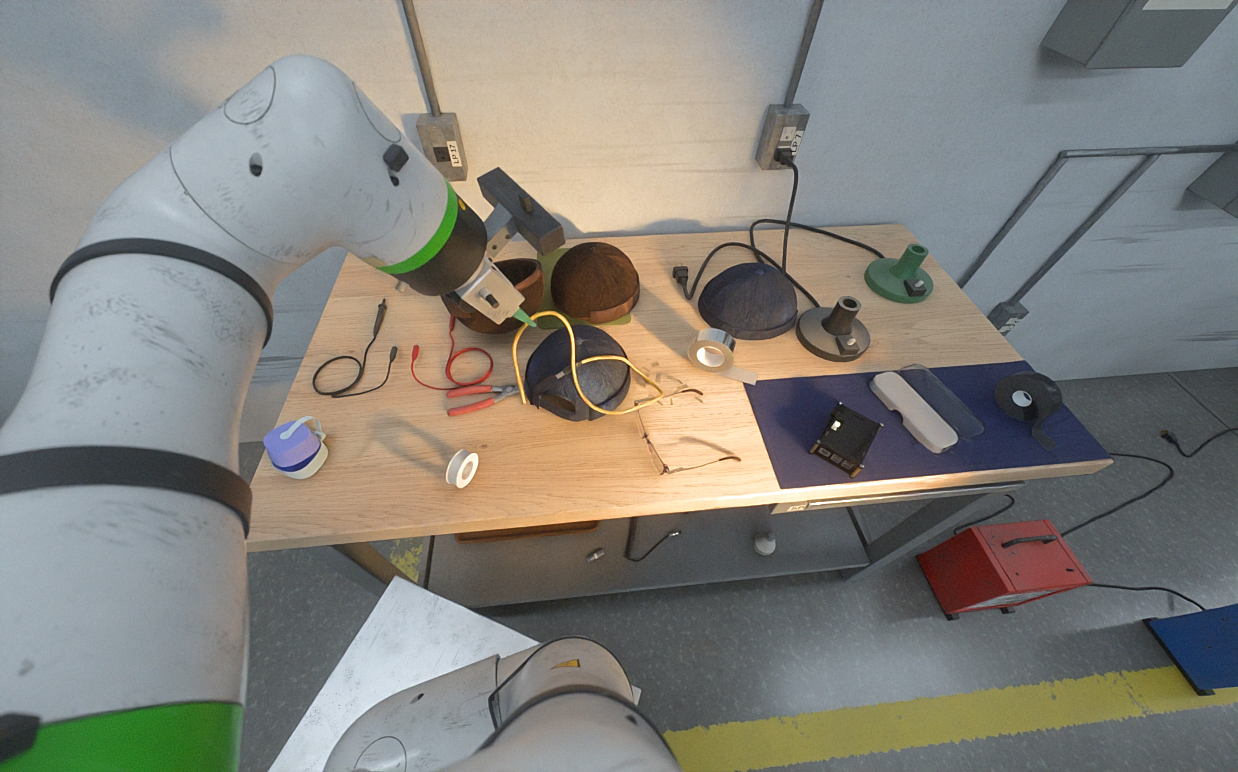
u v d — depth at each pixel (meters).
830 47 0.878
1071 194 1.205
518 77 0.864
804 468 0.728
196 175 0.288
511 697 0.405
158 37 0.765
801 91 0.935
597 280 0.881
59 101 0.821
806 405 0.805
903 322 0.943
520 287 0.789
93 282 0.253
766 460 0.737
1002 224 1.261
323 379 0.826
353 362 0.853
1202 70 0.984
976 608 1.339
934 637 1.343
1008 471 0.732
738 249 1.092
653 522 1.343
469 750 0.433
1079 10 0.836
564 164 1.005
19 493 0.177
